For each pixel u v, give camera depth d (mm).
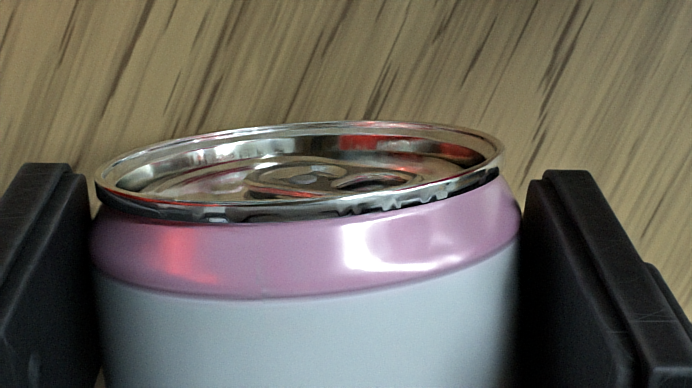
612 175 140
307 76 136
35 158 138
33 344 87
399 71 136
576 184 102
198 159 127
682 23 135
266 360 85
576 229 94
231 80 136
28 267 86
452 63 136
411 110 137
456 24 134
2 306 80
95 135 138
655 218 142
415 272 86
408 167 115
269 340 84
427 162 118
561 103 138
